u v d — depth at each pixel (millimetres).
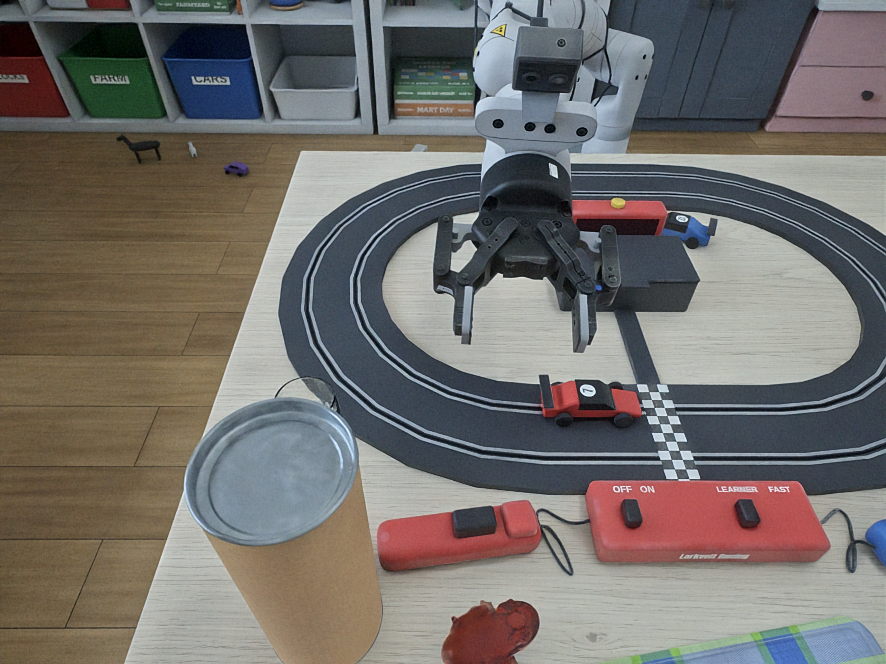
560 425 547
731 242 778
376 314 657
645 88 2088
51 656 908
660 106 2130
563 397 546
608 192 848
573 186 859
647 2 1891
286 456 302
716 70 2045
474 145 2116
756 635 427
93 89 2065
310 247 745
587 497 491
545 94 413
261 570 279
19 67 2006
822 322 669
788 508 469
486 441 537
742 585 455
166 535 1050
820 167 925
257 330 648
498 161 461
